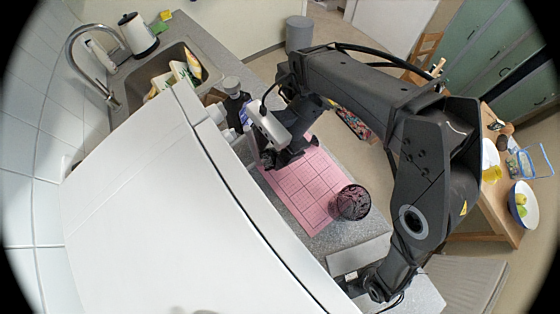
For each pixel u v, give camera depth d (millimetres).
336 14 2386
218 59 662
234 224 192
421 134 96
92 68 563
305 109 320
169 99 256
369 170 1441
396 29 1719
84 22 582
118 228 184
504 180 631
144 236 183
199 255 178
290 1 1461
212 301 159
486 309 406
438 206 97
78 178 208
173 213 195
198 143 228
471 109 97
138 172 213
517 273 425
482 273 550
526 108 819
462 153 119
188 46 713
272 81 1775
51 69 297
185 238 185
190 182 209
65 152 282
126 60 728
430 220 108
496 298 419
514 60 701
